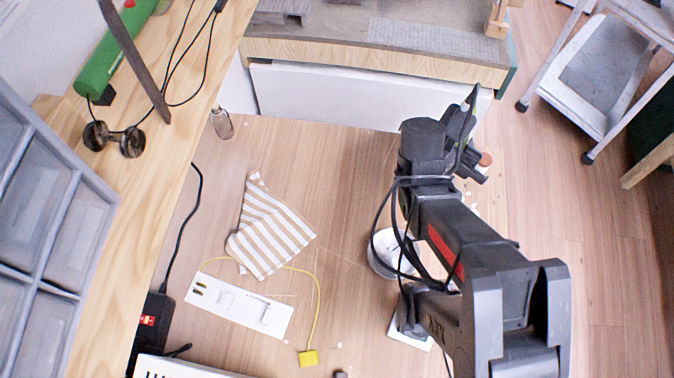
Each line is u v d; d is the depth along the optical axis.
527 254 1.528
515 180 1.681
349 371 0.618
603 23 1.758
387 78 1.000
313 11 0.933
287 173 0.782
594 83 1.544
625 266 1.491
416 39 0.886
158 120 0.378
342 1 0.940
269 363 0.624
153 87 0.333
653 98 1.594
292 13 0.867
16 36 0.313
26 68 0.337
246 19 0.457
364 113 1.129
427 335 0.571
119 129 0.375
